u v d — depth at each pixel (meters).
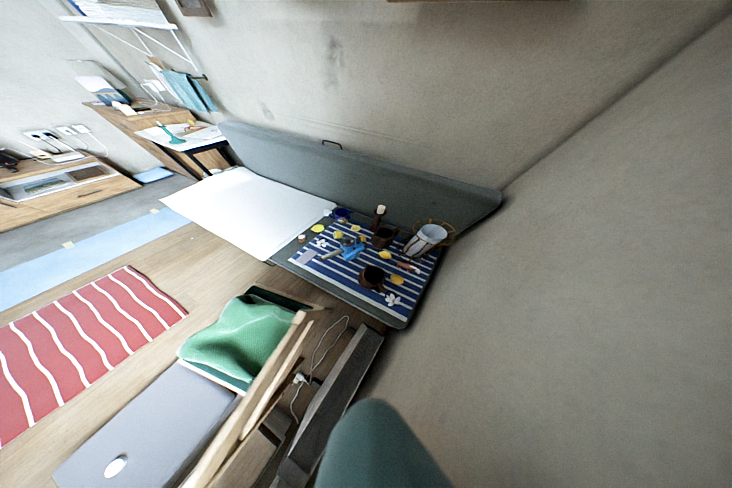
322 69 0.787
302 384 0.842
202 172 1.769
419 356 0.530
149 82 1.287
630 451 0.145
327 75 0.798
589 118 0.545
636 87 0.453
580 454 0.165
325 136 1.112
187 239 1.413
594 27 0.422
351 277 0.843
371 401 0.262
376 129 0.909
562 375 0.213
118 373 0.839
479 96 0.620
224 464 0.303
